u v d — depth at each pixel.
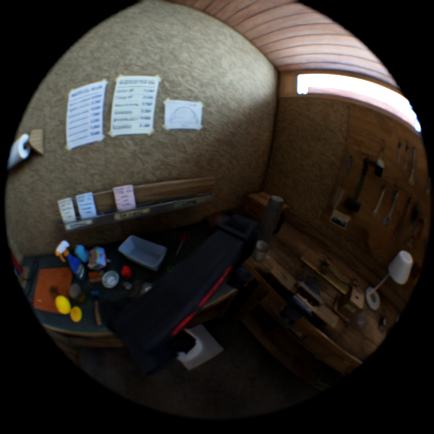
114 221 0.409
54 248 0.309
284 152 0.897
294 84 0.601
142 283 0.442
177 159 0.637
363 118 0.289
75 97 0.167
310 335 0.261
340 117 0.437
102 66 0.165
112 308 0.070
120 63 0.214
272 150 0.989
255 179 1.064
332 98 0.420
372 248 0.360
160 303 0.093
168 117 0.502
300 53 0.322
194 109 0.546
